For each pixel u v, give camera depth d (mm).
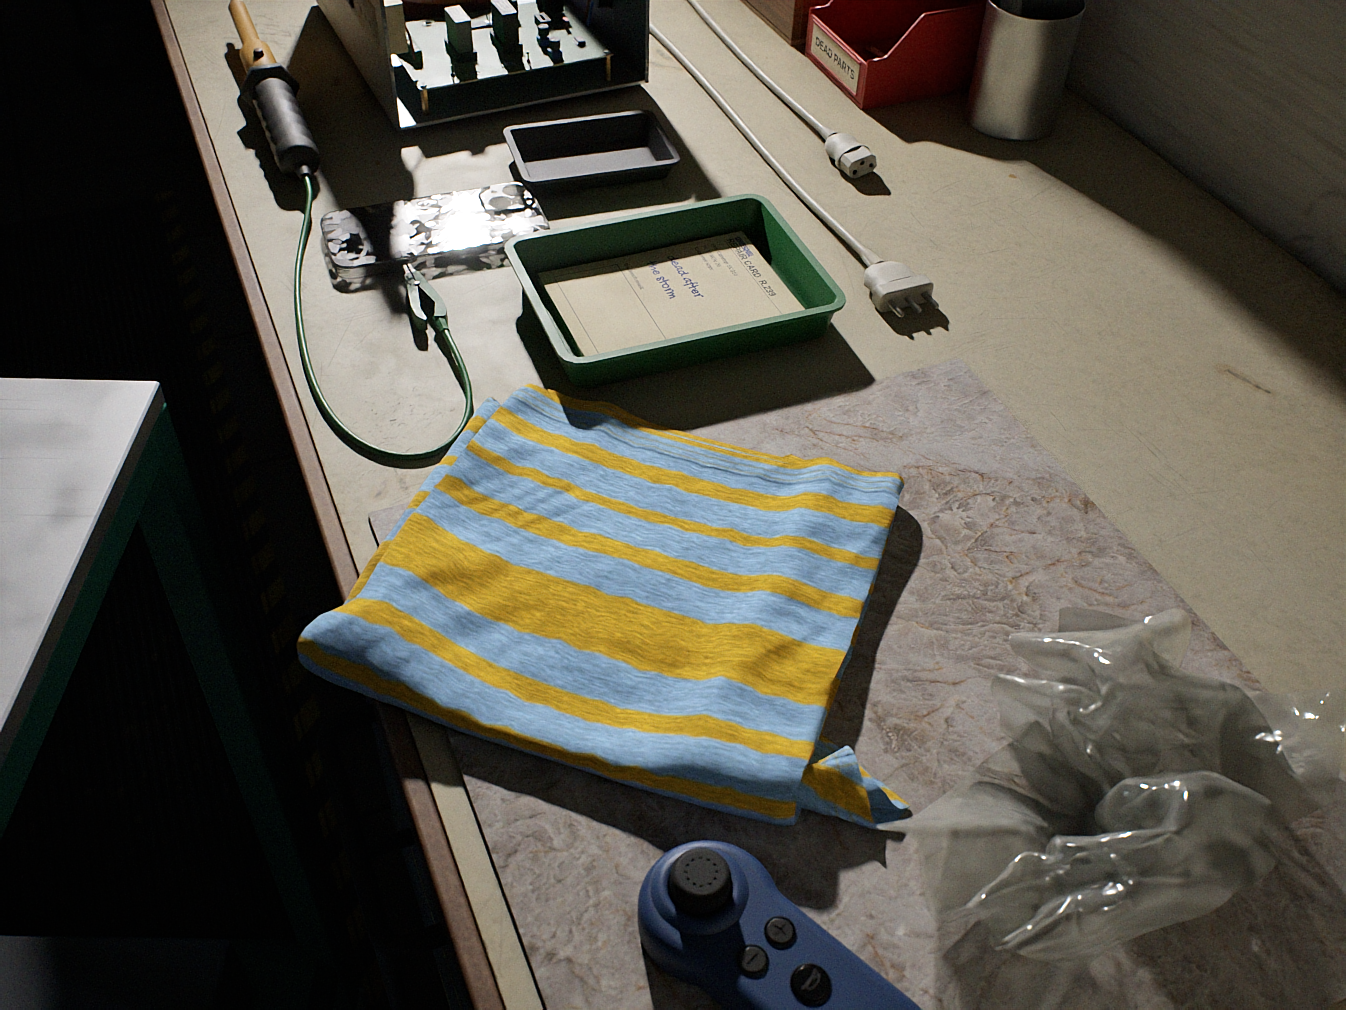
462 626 640
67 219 2476
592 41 1058
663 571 673
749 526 700
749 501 716
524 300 858
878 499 703
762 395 794
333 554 690
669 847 567
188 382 2139
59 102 2808
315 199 940
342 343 820
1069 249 918
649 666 629
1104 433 776
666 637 641
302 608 1801
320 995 1197
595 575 669
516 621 647
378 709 620
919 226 934
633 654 634
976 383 803
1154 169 1001
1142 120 1040
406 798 586
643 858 563
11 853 1517
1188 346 840
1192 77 979
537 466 727
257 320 835
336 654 617
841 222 936
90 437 718
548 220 928
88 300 2293
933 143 1021
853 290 875
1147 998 523
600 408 762
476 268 883
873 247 913
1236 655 656
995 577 687
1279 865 568
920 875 560
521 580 665
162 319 2257
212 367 2172
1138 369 821
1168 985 527
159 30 1134
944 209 952
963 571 689
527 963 530
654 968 527
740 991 500
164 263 2378
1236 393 806
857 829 576
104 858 1516
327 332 828
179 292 2315
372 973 1427
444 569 660
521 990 522
